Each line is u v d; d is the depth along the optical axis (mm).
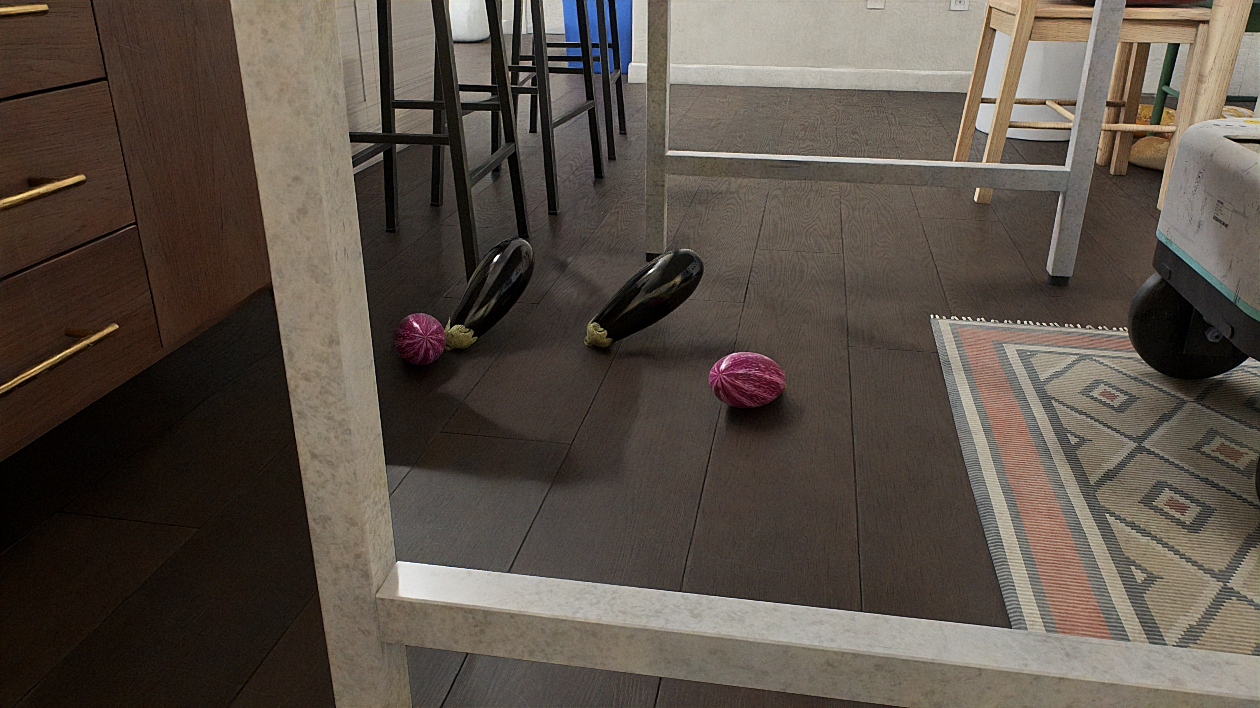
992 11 2564
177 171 1143
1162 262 1293
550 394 1408
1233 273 1084
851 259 1993
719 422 1329
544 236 2136
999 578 1006
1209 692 552
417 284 1844
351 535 613
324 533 616
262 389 1420
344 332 560
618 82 3136
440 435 1293
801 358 1530
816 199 2440
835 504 1140
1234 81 3942
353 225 561
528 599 625
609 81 2781
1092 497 1145
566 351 1552
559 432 1301
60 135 961
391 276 1886
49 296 963
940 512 1125
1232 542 1061
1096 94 1702
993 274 1908
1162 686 556
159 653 901
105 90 1017
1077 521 1098
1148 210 2353
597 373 1475
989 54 2615
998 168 1779
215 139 1212
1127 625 933
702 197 2454
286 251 541
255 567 1024
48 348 967
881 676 585
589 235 2144
